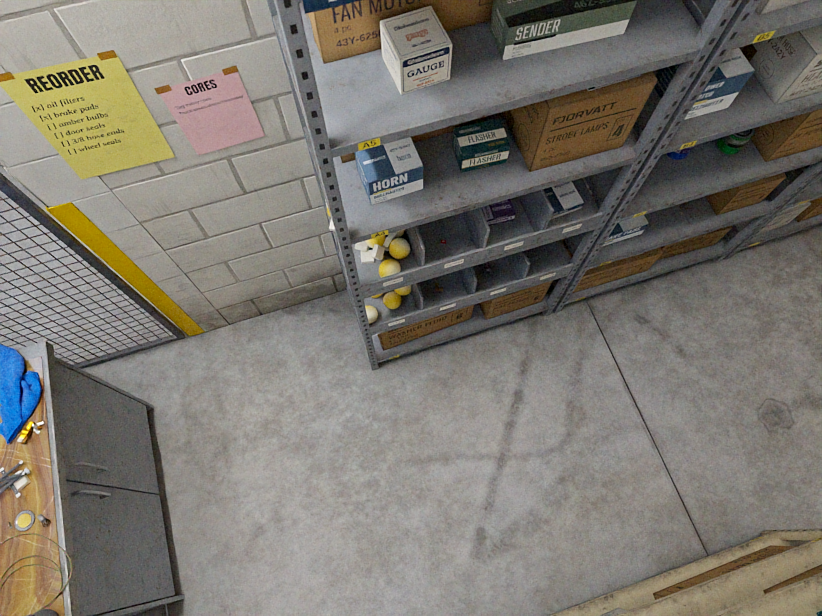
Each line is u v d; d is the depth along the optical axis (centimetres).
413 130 125.2
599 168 167.7
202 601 245.4
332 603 244.5
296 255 250.2
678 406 273.7
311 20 126.0
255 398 277.7
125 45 136.0
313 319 292.5
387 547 252.4
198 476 264.6
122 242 203.4
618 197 189.5
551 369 281.2
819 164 222.7
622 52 131.2
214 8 134.7
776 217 276.0
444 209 162.8
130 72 143.1
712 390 276.4
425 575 248.0
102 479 207.2
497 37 130.4
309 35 134.4
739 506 256.8
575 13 123.8
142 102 151.9
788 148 209.8
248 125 171.3
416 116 125.3
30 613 159.1
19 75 134.2
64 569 163.4
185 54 143.4
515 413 273.5
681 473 262.4
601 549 251.0
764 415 271.6
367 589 246.3
